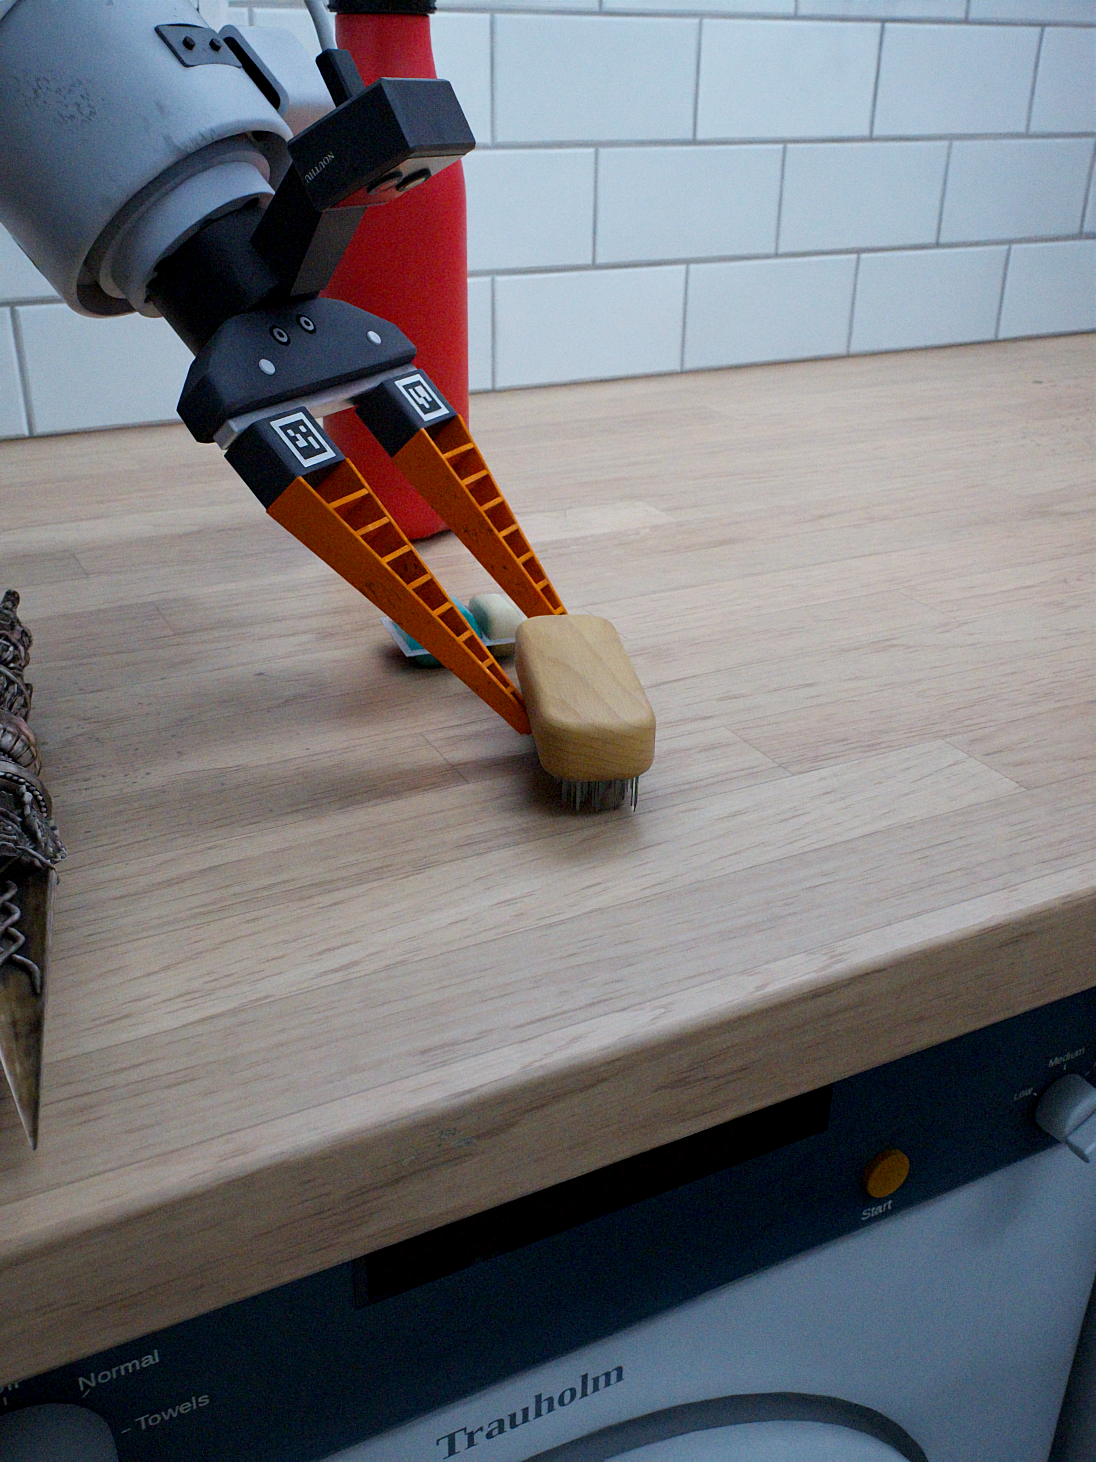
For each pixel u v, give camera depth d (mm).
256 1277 315
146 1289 302
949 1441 662
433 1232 434
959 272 1118
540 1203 451
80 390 847
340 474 468
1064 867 418
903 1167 534
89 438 847
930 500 755
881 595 623
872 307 1093
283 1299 417
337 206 444
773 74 975
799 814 445
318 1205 315
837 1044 379
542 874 410
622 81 926
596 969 369
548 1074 333
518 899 398
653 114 946
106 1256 293
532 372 980
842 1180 526
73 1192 295
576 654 470
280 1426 438
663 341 1019
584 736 421
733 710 513
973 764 477
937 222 1089
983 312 1146
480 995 358
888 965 376
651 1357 525
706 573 646
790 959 374
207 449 828
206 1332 408
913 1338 608
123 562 648
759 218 1015
